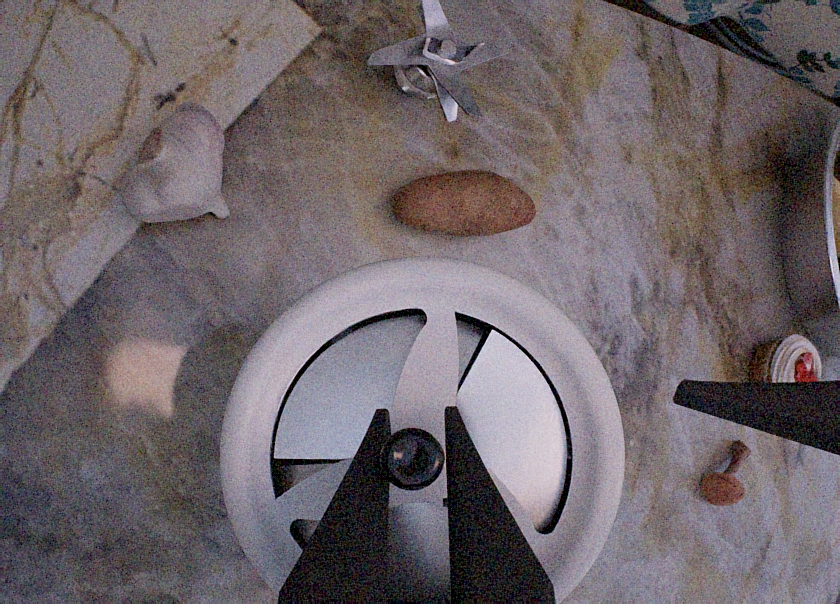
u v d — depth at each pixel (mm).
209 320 402
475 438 230
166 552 380
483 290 228
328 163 436
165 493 383
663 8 550
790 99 621
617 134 524
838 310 529
